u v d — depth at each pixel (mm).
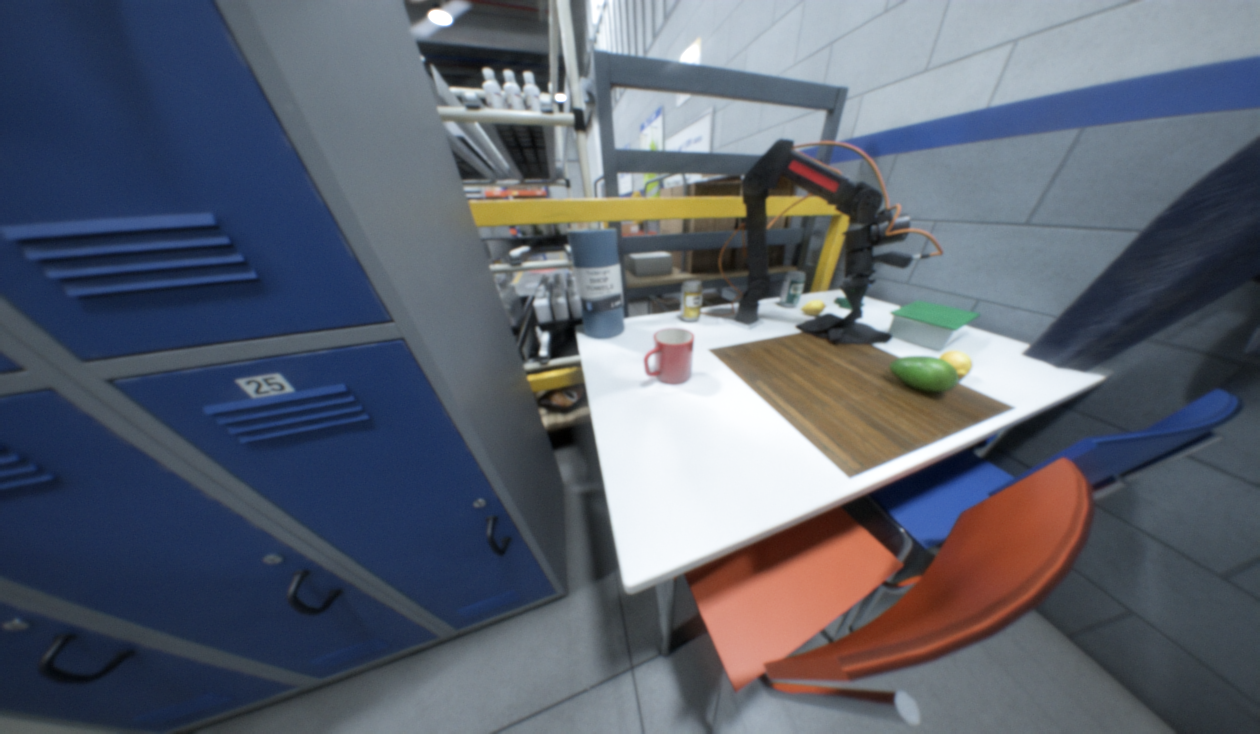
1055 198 596
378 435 367
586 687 656
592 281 651
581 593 826
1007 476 647
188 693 505
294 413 319
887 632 225
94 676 376
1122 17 470
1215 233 390
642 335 757
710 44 1633
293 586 425
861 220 577
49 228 193
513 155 1171
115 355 243
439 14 4811
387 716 617
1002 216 681
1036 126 599
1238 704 464
